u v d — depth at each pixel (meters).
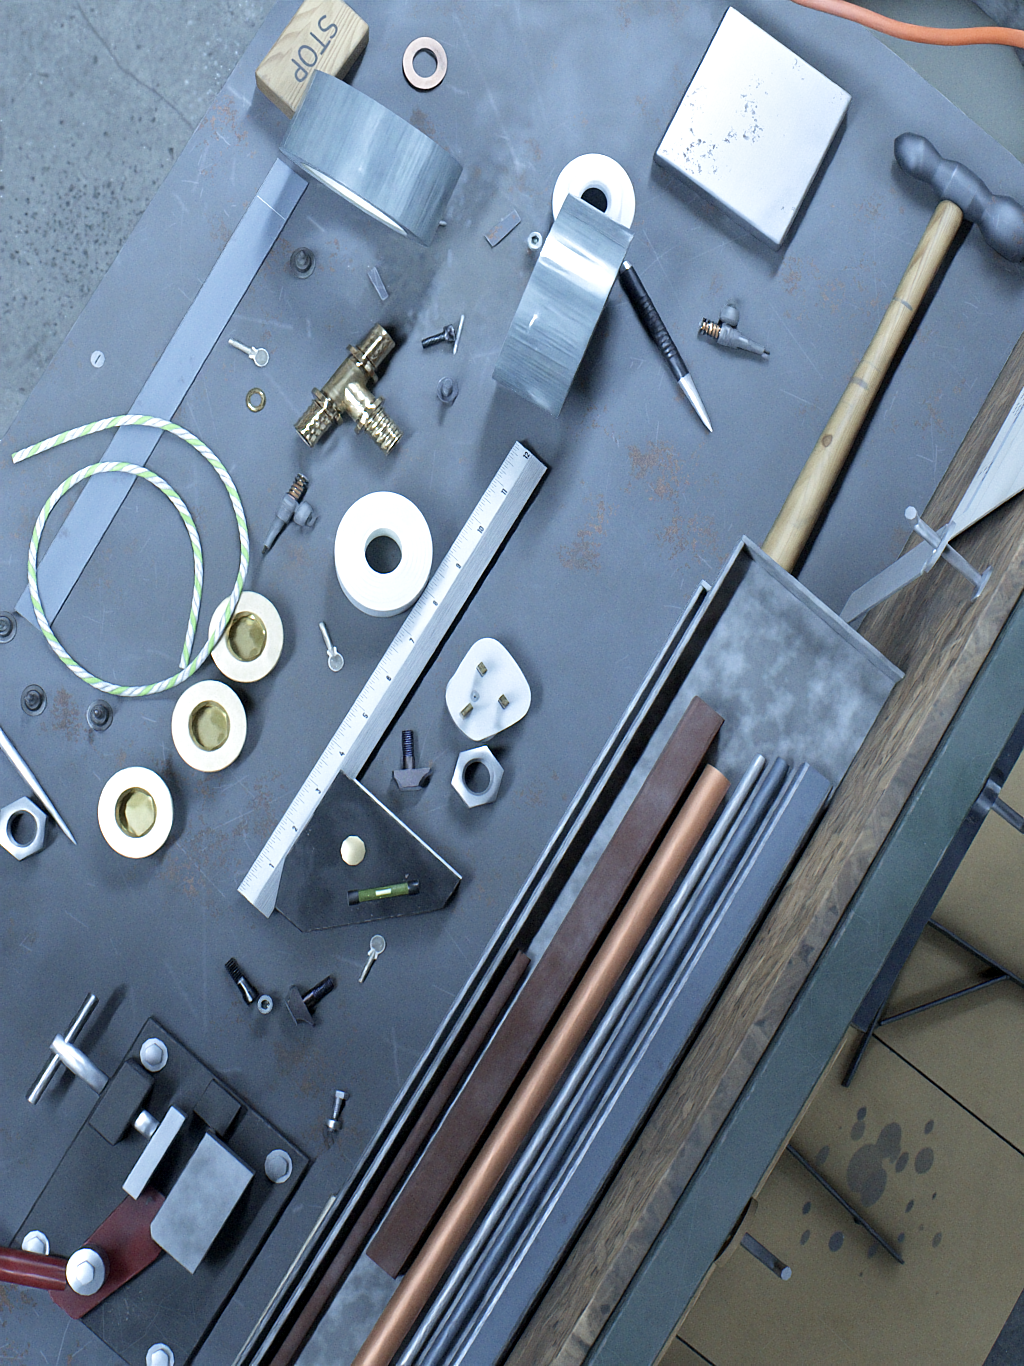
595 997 1.481
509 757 1.866
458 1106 1.464
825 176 1.955
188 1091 1.803
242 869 1.845
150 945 1.832
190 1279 1.777
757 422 1.918
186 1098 1.802
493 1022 1.485
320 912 1.821
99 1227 1.772
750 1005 1.365
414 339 1.923
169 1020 1.822
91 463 1.899
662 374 1.923
